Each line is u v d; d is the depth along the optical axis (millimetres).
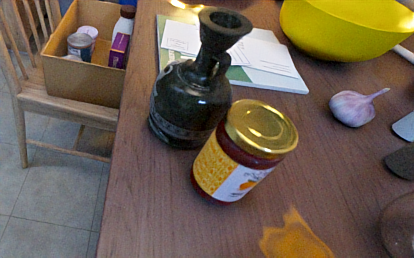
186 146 330
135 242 256
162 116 305
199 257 253
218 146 240
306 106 418
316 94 441
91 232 969
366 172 342
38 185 1070
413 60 536
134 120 361
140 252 250
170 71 296
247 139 212
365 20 535
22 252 903
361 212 302
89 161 1169
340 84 468
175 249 255
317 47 466
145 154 326
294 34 489
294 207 298
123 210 276
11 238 929
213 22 259
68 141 1229
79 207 1027
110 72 676
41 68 864
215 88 277
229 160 233
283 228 280
